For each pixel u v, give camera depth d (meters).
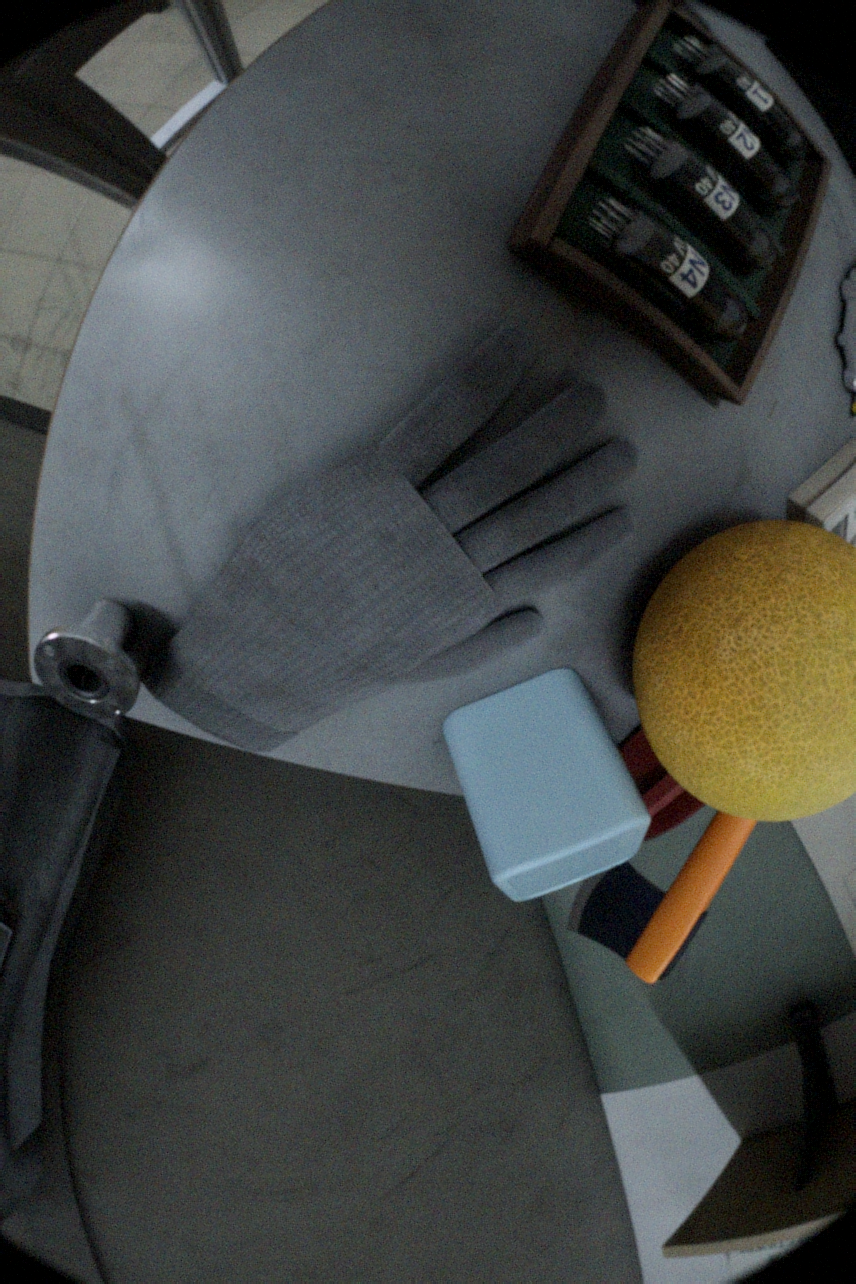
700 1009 0.266
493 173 0.072
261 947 0.289
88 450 0.112
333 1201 0.122
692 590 0.142
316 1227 0.094
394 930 0.370
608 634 0.221
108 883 0.251
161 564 0.149
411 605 0.160
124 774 0.279
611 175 0.062
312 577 0.145
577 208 0.076
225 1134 0.144
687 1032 0.260
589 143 0.051
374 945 0.346
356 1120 0.197
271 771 0.435
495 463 0.127
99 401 0.102
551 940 0.458
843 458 0.146
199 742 0.405
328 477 0.129
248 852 0.351
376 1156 0.171
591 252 0.087
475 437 0.139
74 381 0.094
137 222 0.064
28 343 0.497
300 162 0.064
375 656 0.175
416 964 0.350
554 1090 0.277
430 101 0.050
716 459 0.153
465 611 0.169
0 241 0.290
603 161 0.061
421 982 0.336
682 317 0.102
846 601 0.091
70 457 0.111
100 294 0.077
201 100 0.197
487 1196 0.151
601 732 0.199
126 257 0.072
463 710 0.237
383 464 0.126
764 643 0.109
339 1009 0.278
